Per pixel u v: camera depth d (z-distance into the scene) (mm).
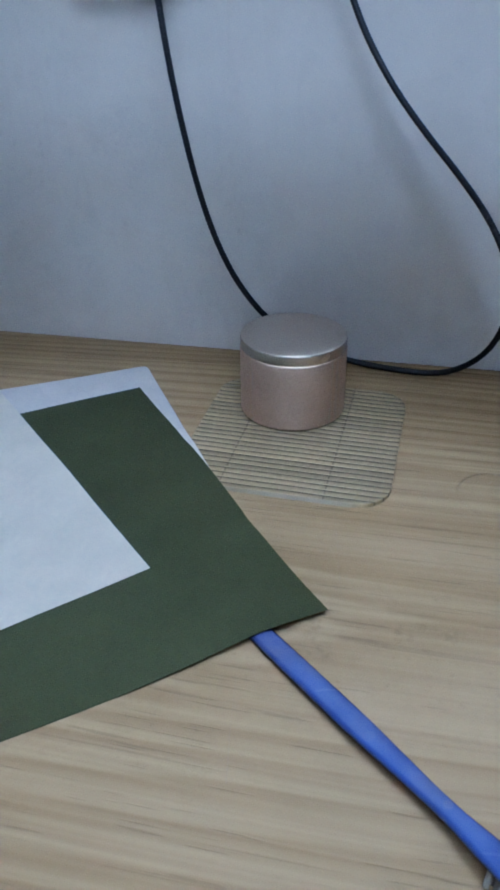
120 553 474
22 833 328
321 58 580
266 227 655
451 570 464
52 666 403
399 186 617
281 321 609
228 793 343
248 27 579
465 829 310
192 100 613
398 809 336
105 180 660
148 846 323
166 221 669
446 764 355
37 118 644
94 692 389
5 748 363
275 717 377
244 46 586
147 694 389
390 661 405
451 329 670
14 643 415
